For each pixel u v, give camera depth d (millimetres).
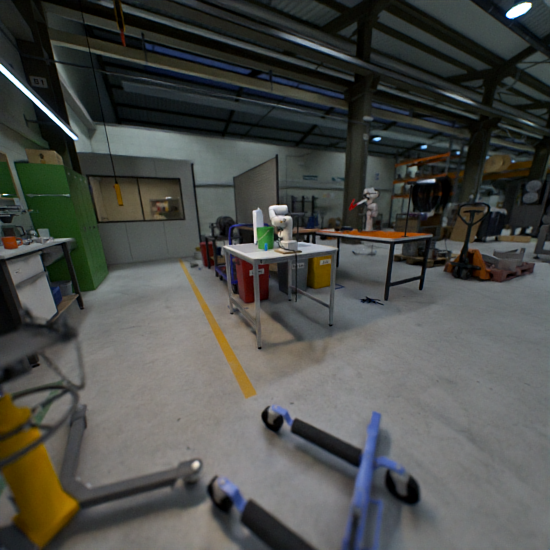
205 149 8696
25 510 741
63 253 2945
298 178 10758
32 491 737
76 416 1198
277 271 3628
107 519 868
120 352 1935
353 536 712
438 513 858
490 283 3412
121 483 897
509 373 1566
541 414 1253
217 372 1657
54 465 1063
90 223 3953
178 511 885
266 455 1081
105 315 2673
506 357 1733
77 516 879
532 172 13791
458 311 2522
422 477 975
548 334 2025
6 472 694
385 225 14232
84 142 6476
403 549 770
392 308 2646
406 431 1178
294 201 10890
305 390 1467
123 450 1122
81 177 3864
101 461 1074
